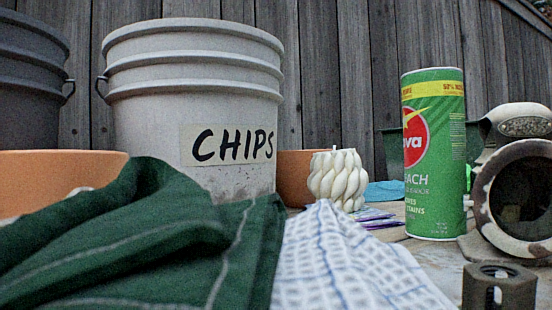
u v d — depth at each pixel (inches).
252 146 14.74
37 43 12.05
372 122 39.66
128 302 2.61
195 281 3.02
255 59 14.43
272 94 15.43
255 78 14.64
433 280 8.70
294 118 33.40
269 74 15.55
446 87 12.39
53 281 2.69
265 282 3.58
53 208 4.78
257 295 3.33
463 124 12.68
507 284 5.31
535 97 72.46
